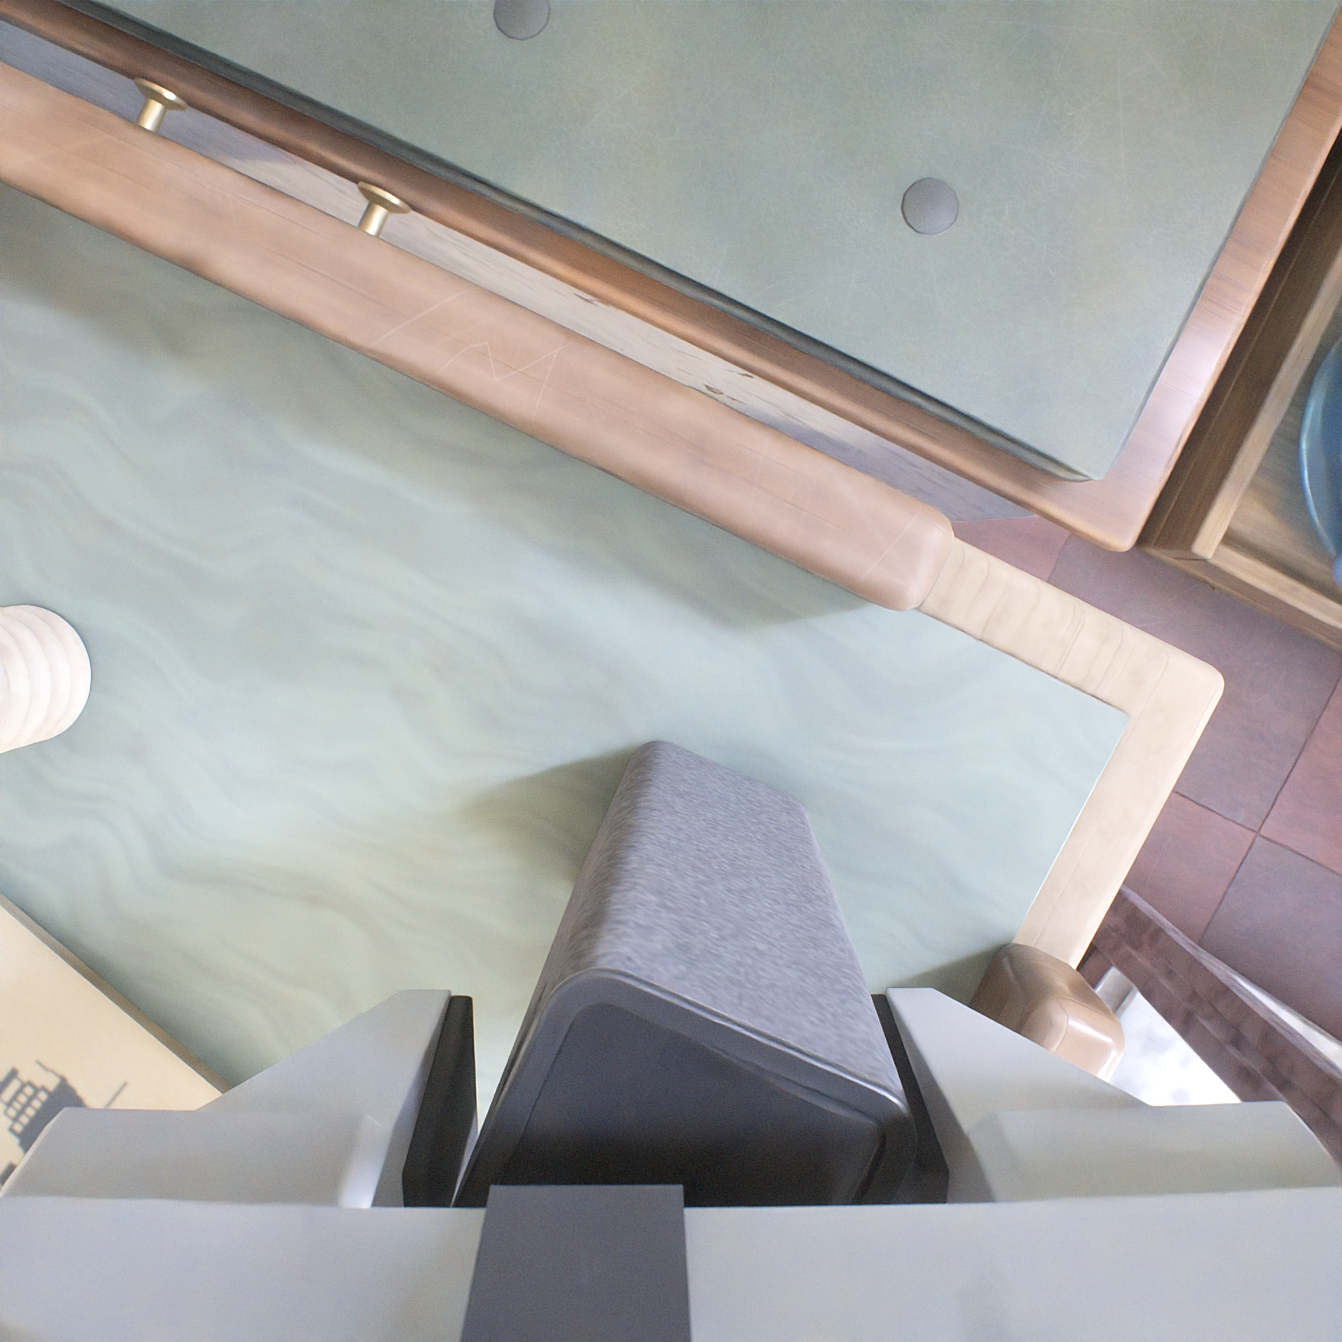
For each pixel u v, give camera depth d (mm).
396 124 439
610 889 104
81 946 187
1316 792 915
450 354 153
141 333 178
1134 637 180
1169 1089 785
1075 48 428
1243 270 460
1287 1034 589
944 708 180
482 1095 187
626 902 100
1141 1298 55
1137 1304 55
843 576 155
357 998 186
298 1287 55
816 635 179
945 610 180
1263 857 920
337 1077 92
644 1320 52
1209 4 425
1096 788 182
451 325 152
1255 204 458
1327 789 914
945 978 183
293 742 183
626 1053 85
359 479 179
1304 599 804
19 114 152
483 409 156
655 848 119
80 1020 184
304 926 185
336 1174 73
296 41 437
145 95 474
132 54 467
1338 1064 792
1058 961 178
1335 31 451
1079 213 433
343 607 181
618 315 615
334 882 185
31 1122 185
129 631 182
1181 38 427
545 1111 85
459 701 182
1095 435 440
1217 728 913
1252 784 916
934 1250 58
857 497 153
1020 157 432
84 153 152
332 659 182
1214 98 428
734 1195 84
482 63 436
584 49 434
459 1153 102
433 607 181
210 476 180
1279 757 914
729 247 438
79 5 447
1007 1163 75
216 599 181
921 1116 94
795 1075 84
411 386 178
